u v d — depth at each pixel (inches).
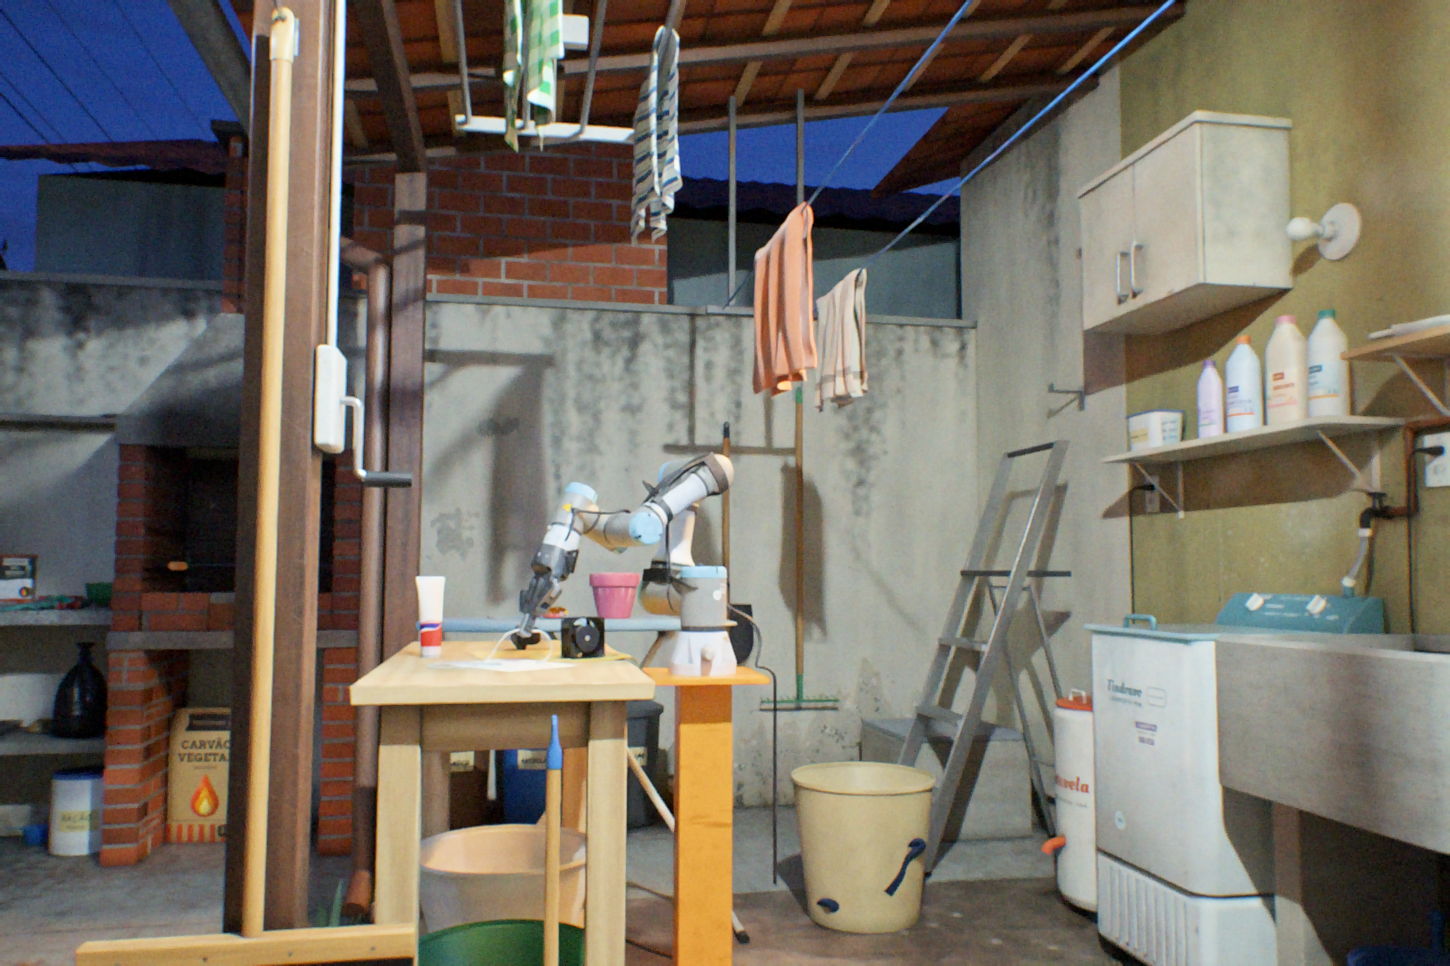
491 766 171.50
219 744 154.65
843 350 114.98
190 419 146.61
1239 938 93.56
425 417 173.18
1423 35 98.19
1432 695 69.79
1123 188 125.97
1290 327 107.66
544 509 175.76
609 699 65.94
